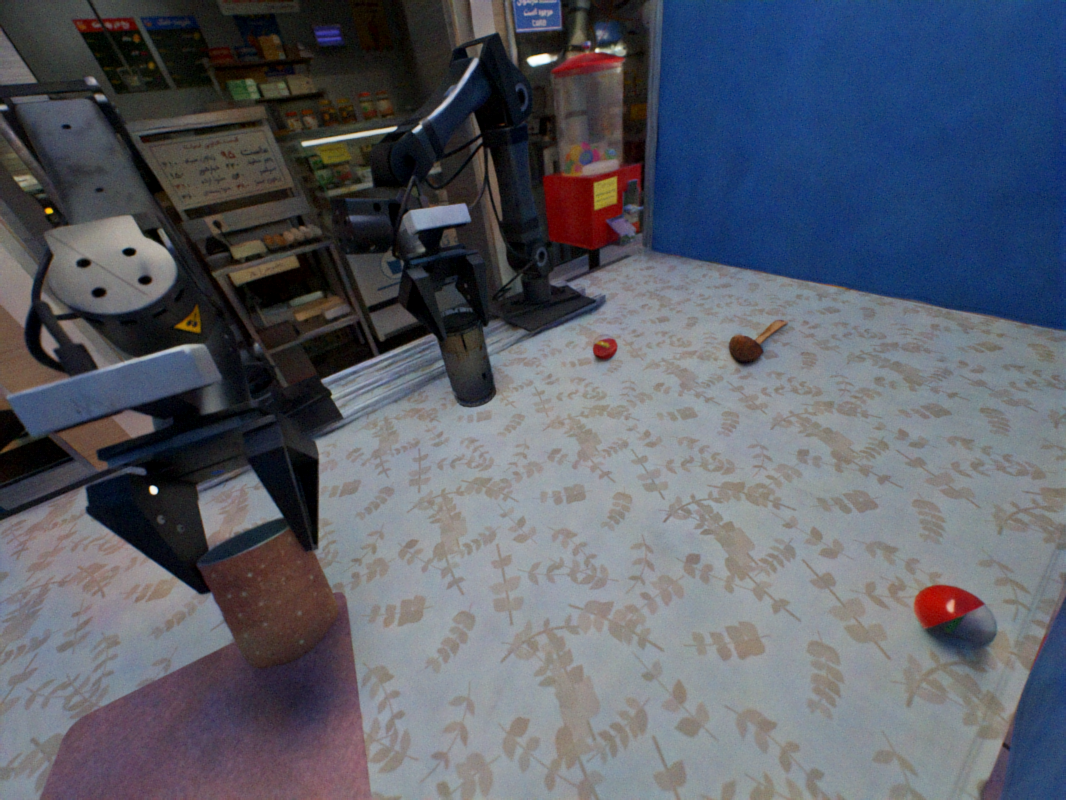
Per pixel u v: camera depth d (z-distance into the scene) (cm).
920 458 47.6
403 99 656.1
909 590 36.3
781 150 82.9
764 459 50.6
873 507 43.3
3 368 86.5
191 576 28.9
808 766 28.1
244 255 201.6
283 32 541.3
